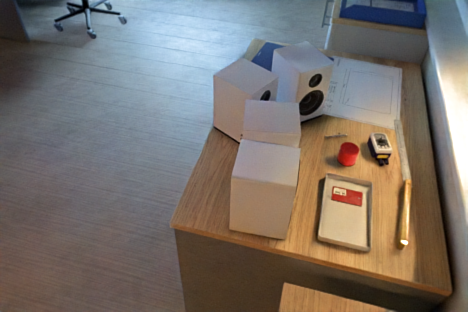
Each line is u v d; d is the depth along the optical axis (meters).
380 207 1.167
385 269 1.025
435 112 1.449
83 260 1.830
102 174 2.207
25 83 2.804
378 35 1.742
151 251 1.869
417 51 1.744
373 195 1.199
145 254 1.857
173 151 2.345
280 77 1.376
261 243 1.074
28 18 3.495
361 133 1.398
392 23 1.704
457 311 0.978
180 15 3.584
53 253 1.853
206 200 1.175
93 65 2.982
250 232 1.083
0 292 1.714
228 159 1.297
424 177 1.255
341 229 1.107
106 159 2.290
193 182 1.224
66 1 3.749
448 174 1.210
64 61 3.014
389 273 1.017
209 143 1.349
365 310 0.877
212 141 1.357
